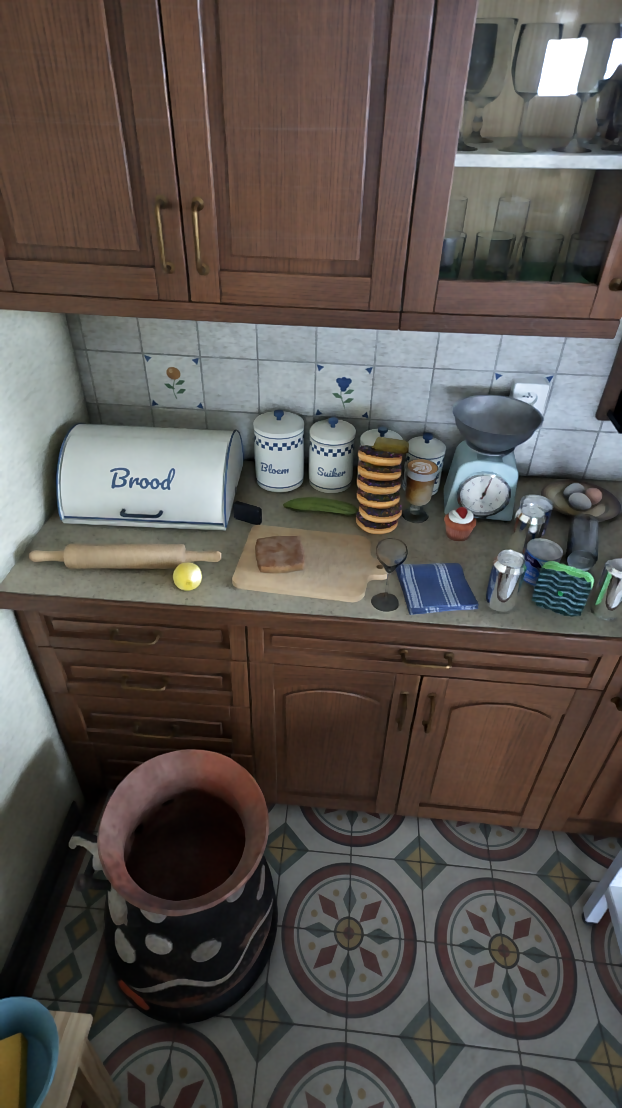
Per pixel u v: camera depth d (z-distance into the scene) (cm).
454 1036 148.6
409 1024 150.1
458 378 157.6
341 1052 145.8
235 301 117.4
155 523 150.2
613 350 150.3
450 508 155.7
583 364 152.9
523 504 140.2
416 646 135.5
